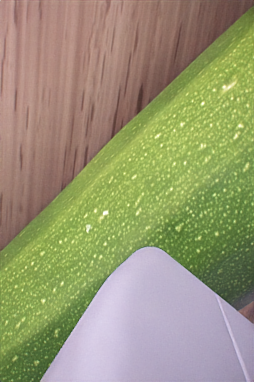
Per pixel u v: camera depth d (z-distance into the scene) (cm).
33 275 14.5
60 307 14.0
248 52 12.9
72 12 14.3
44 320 14.1
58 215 14.7
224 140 12.7
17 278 14.7
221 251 13.0
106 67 15.3
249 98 12.6
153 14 15.0
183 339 7.9
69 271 14.0
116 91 15.7
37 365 14.4
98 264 13.7
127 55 15.3
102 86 15.5
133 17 14.8
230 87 13.0
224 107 12.9
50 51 14.6
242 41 13.2
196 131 13.1
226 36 14.1
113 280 8.3
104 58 15.1
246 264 13.2
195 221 13.0
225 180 12.7
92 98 15.6
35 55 14.5
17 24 14.0
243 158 12.6
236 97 12.8
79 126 15.9
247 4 15.6
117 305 7.4
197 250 13.1
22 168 16.0
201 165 12.9
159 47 15.5
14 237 17.0
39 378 14.4
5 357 14.4
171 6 15.0
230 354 8.7
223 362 8.3
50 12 14.1
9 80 14.7
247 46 13.0
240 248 13.0
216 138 12.8
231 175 12.7
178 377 7.0
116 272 8.7
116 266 13.5
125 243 13.4
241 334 9.7
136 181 13.5
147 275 8.7
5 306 14.7
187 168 13.0
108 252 13.6
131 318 7.3
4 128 15.3
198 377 7.3
